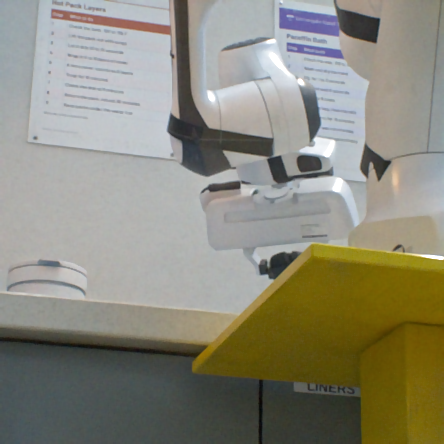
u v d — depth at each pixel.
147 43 2.017
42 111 1.932
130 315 1.192
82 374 1.192
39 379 1.181
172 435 1.193
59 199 1.891
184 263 1.904
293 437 1.221
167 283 1.886
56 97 1.946
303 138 1.535
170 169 1.953
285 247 1.954
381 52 1.141
